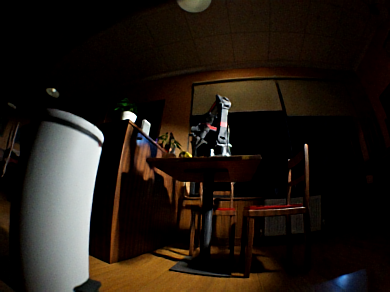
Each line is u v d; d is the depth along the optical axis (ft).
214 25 6.530
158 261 3.474
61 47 0.793
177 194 6.791
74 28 0.682
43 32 0.623
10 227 0.894
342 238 3.865
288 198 3.952
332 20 4.499
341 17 4.086
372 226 3.789
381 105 4.825
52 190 1.229
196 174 4.029
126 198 3.584
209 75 9.115
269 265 3.096
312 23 5.152
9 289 0.502
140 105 9.582
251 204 6.137
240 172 3.844
